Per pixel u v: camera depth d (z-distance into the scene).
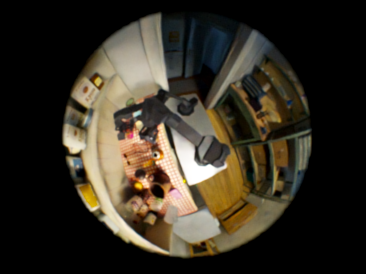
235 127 1.416
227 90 1.052
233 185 1.159
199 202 0.467
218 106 1.453
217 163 0.197
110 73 0.159
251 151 0.901
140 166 0.415
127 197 0.238
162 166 0.439
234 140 1.322
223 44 0.902
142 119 0.231
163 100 0.360
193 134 0.217
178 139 0.640
